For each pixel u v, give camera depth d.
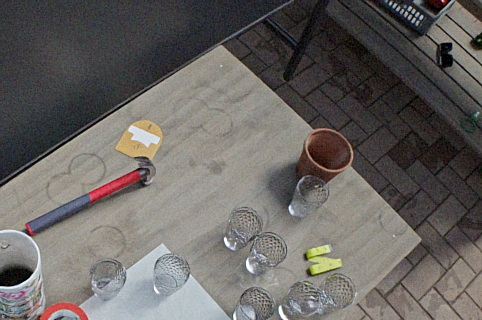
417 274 2.293
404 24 2.431
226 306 1.416
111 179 1.527
